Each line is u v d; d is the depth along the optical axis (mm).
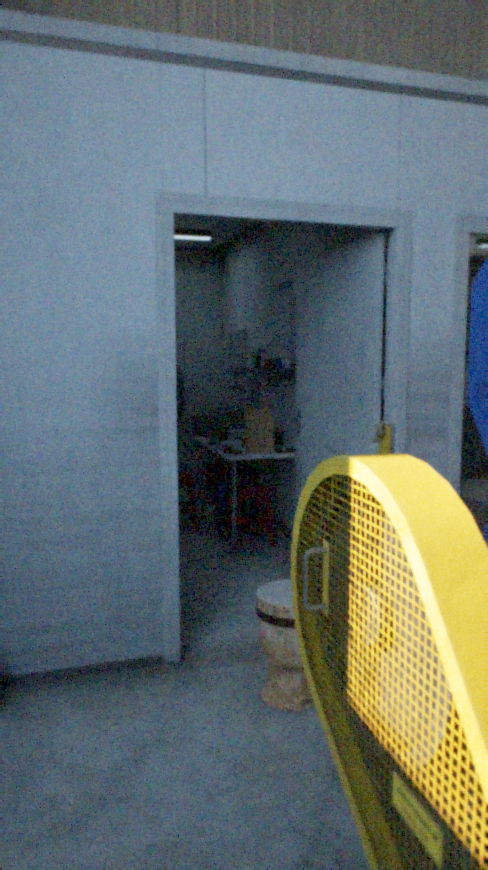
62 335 2507
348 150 2762
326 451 3661
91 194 2477
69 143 2433
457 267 2977
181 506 5858
